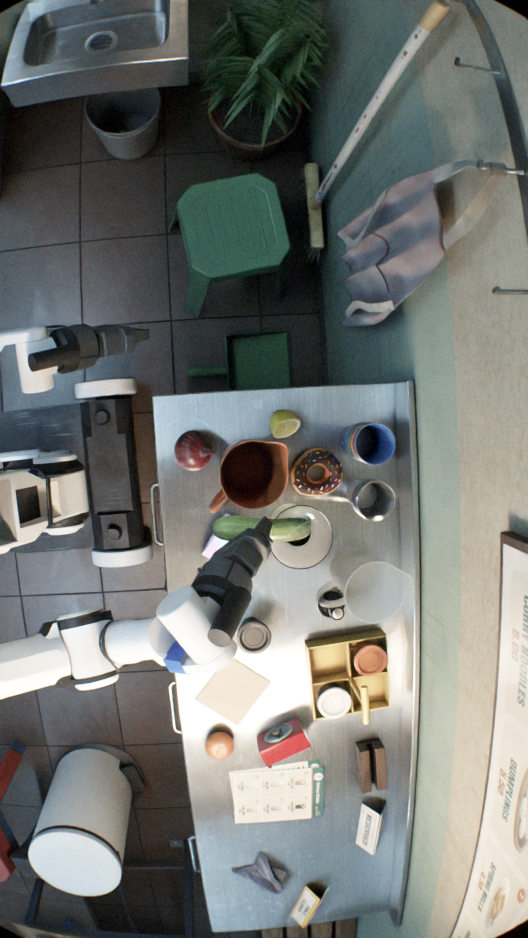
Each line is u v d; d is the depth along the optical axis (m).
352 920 1.987
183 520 1.353
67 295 2.156
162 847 2.362
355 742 1.430
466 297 0.987
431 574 1.255
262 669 1.395
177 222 2.167
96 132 1.949
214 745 1.351
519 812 0.791
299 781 1.424
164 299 2.187
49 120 2.087
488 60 0.731
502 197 0.810
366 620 1.405
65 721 2.281
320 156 1.960
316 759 1.426
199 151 2.150
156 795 2.337
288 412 1.313
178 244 2.175
